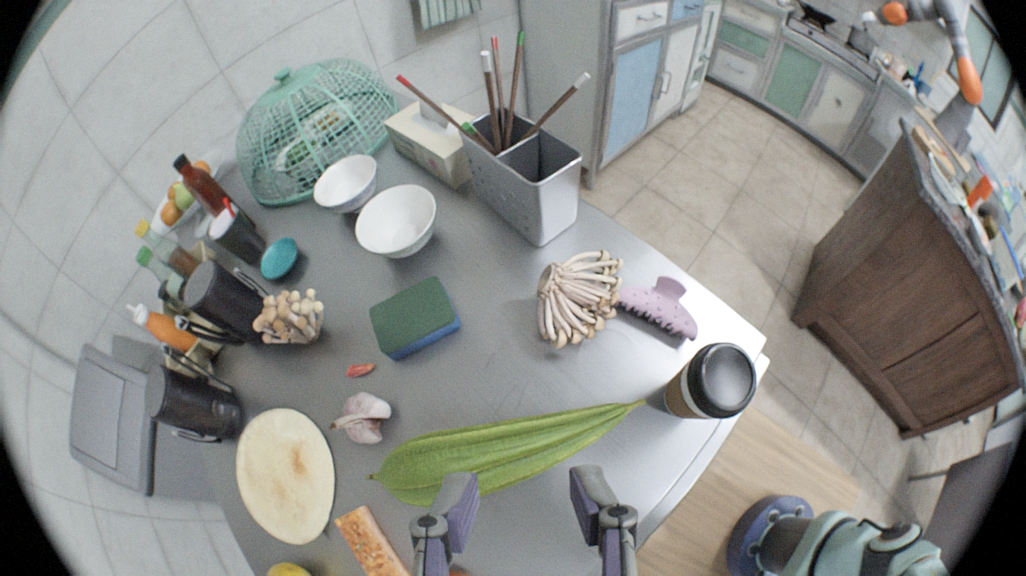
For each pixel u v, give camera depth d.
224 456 0.285
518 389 0.324
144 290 0.567
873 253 0.565
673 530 0.347
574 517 0.247
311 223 0.491
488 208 0.459
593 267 0.323
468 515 0.088
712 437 0.292
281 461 0.280
